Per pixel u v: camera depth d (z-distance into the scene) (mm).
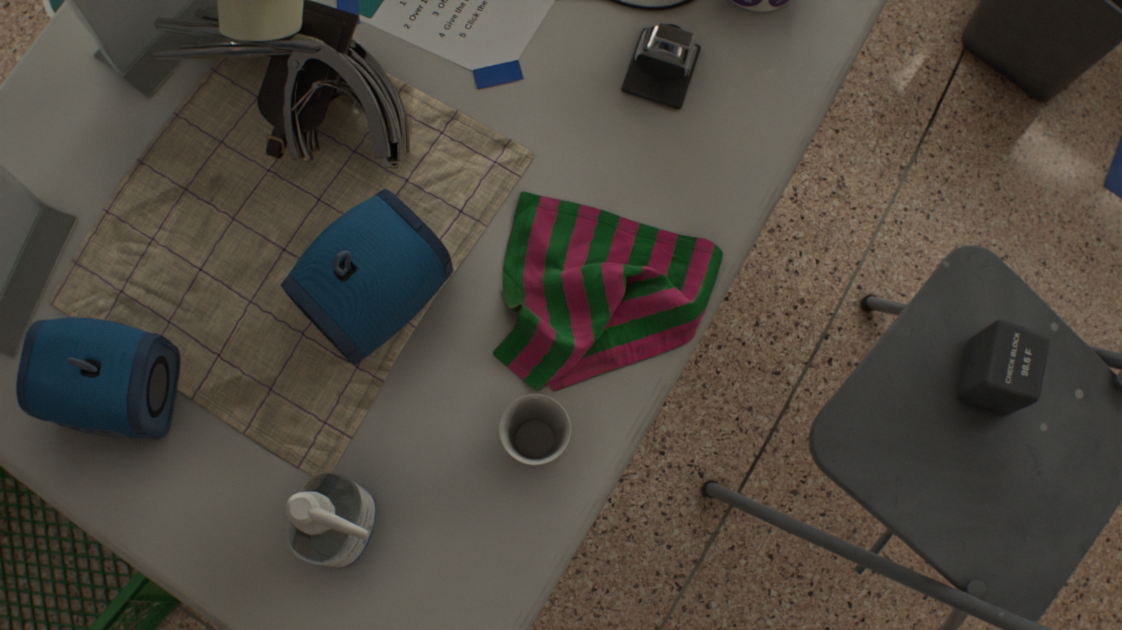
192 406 929
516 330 947
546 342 933
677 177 991
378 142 918
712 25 1032
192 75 1009
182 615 1592
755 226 983
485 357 946
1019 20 1677
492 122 1001
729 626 1608
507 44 1021
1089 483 1213
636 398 939
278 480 915
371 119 912
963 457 1219
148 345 852
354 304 854
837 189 1787
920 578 1218
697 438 1679
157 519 904
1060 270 1762
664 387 945
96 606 1588
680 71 980
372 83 920
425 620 889
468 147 993
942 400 1235
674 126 1003
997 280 1274
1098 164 1815
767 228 1766
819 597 1620
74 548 1609
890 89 1837
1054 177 1805
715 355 1712
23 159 986
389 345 946
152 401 873
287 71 944
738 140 1001
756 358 1712
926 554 1190
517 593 896
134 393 838
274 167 985
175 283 956
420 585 896
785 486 1662
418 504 913
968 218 1780
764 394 1698
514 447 905
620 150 996
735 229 979
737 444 1678
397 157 941
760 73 1020
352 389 935
